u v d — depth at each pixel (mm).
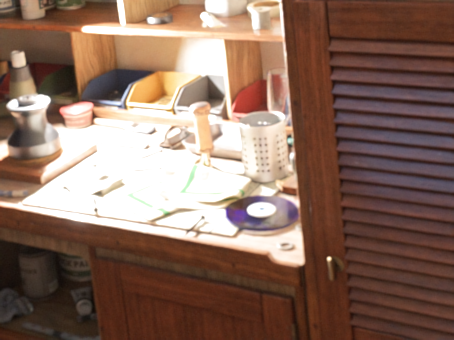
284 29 1619
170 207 1990
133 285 1935
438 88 1496
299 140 1655
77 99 2742
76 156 2323
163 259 1871
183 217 1953
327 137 1611
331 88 1586
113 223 1932
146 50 2812
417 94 1510
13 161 2313
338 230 1643
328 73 1581
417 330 1613
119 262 1952
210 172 2117
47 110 2743
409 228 1568
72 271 2516
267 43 2583
